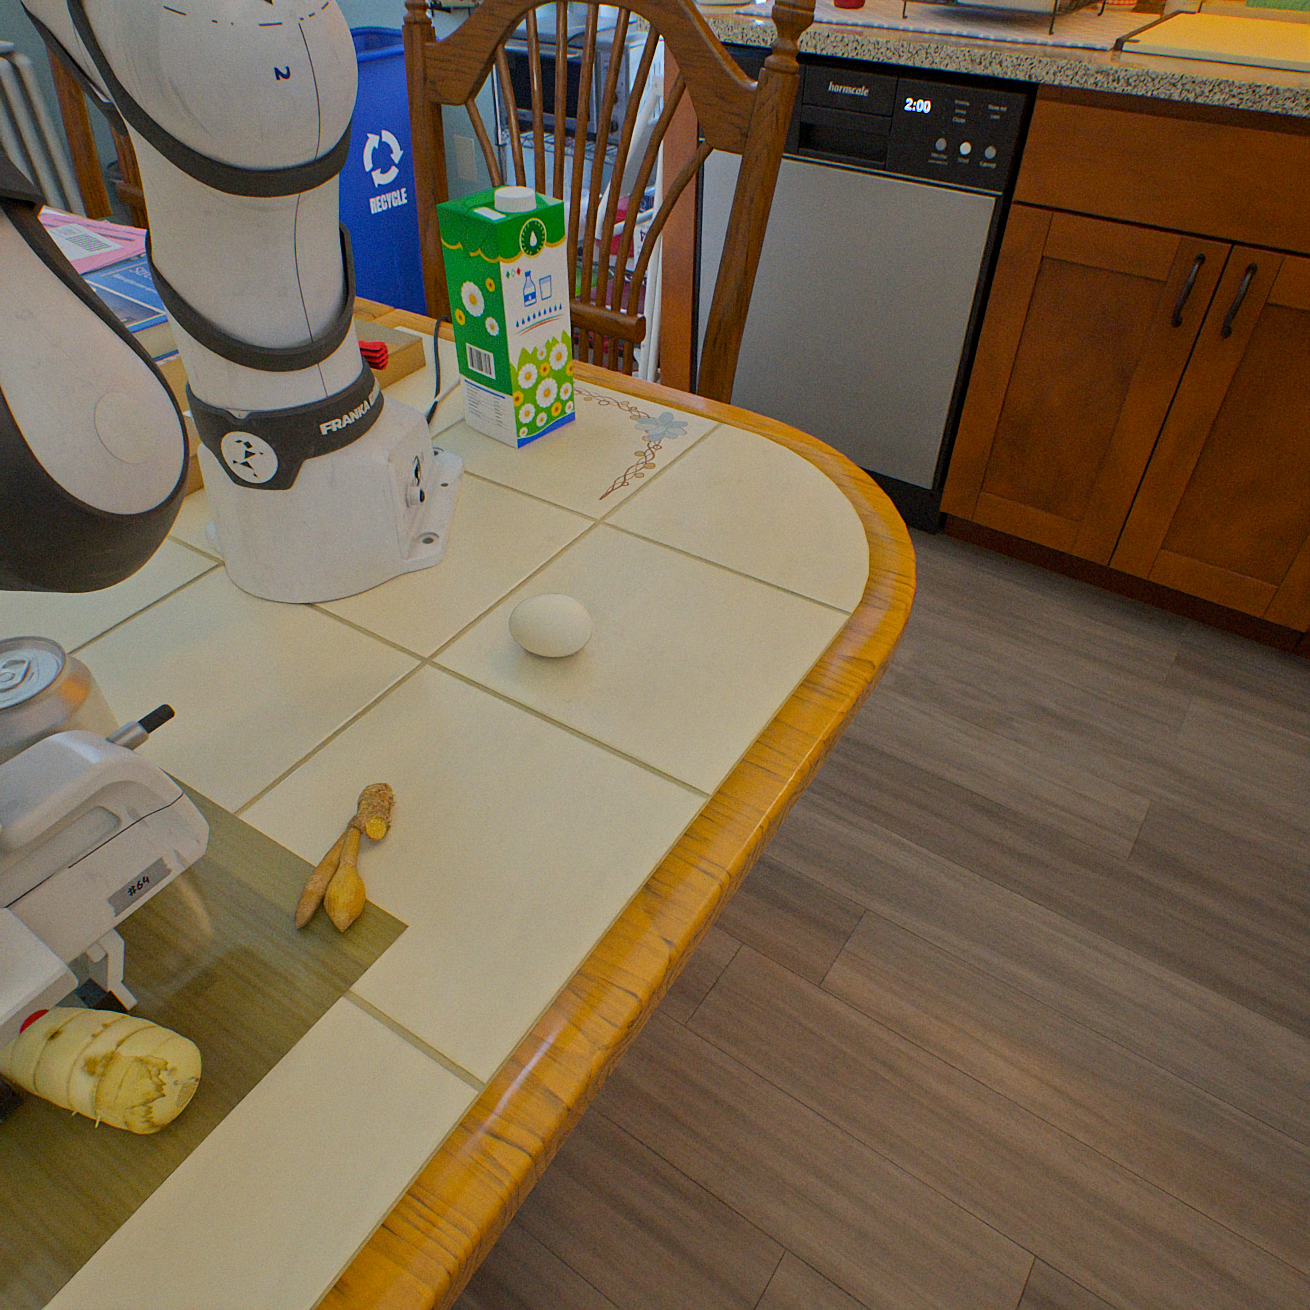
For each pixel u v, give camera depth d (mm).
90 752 403
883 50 1550
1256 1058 1224
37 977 322
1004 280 1655
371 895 501
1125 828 1500
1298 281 1418
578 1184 1105
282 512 649
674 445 860
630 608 683
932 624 1874
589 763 572
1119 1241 1065
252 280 548
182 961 471
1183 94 1359
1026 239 1599
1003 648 1822
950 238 1668
